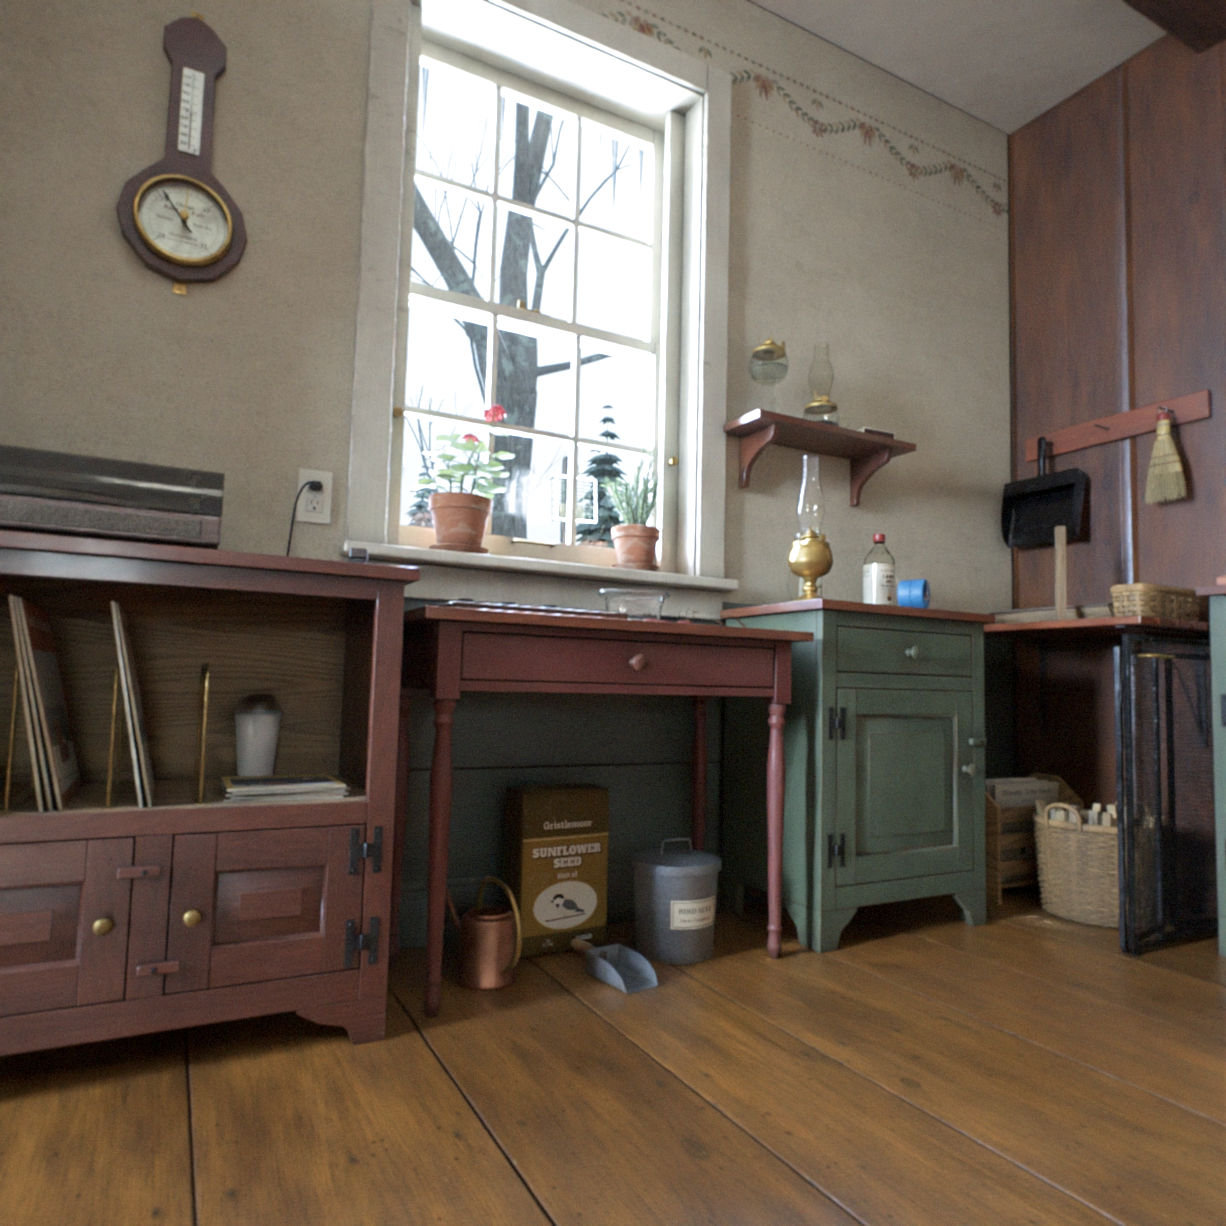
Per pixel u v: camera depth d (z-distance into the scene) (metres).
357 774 1.574
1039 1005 1.581
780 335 2.444
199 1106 1.136
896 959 1.832
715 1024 1.455
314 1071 1.243
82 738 1.531
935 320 2.769
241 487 1.723
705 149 2.328
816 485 2.480
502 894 1.845
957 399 2.801
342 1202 0.934
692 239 2.350
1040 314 2.847
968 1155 1.061
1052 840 2.218
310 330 1.806
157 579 1.236
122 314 1.637
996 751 2.798
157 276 1.669
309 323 1.806
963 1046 1.389
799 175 2.513
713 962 1.784
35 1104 1.129
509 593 1.975
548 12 2.107
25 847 1.142
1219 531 2.320
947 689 2.108
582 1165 1.018
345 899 1.339
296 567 1.311
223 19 1.754
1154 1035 1.454
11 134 1.565
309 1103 1.149
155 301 1.665
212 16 1.744
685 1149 1.059
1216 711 1.948
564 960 1.771
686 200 2.391
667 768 2.178
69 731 1.450
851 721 1.946
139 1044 1.320
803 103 2.536
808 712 1.943
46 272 1.580
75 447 1.587
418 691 1.875
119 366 1.629
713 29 2.385
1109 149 2.664
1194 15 2.298
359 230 1.868
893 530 2.623
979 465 2.838
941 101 2.843
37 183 1.581
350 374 1.842
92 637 1.547
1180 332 2.441
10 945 1.131
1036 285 2.866
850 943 1.940
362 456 1.825
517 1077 1.241
